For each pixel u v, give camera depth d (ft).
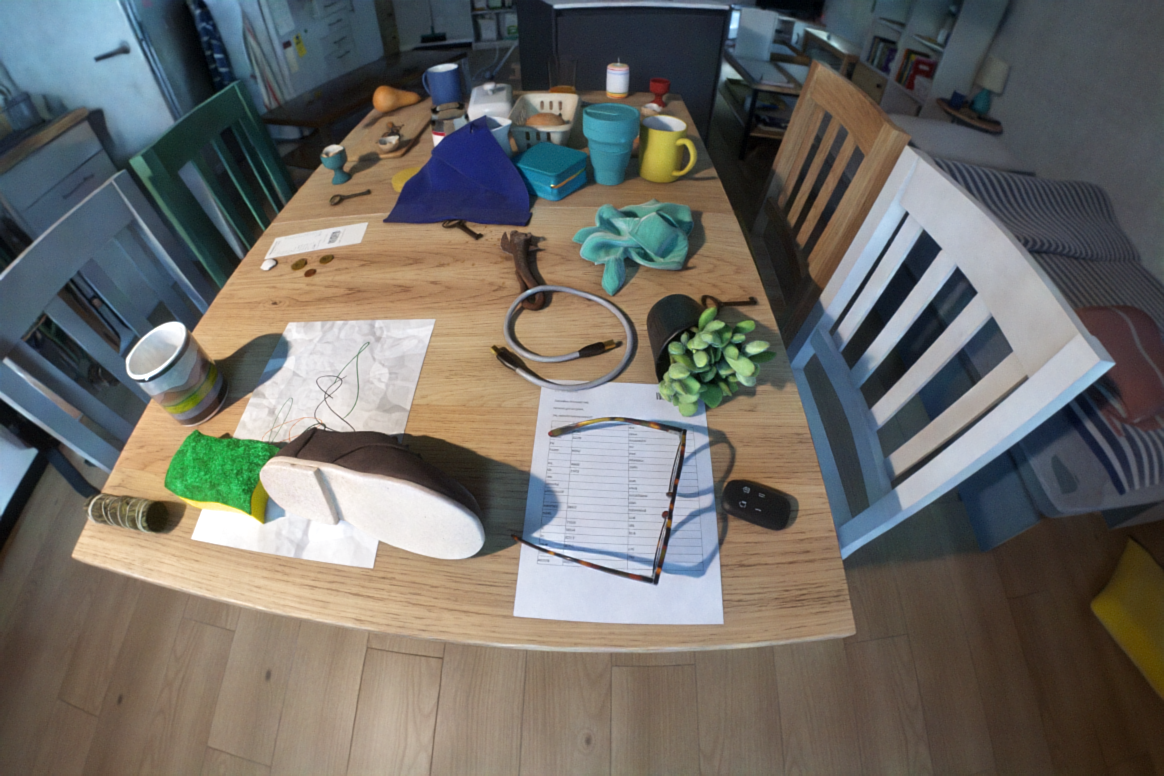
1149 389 2.145
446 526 1.116
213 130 2.611
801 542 1.220
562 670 3.069
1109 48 3.878
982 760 2.334
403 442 1.444
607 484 1.351
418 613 1.118
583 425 1.398
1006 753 2.325
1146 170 3.767
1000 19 5.631
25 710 2.365
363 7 10.495
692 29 4.616
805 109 2.860
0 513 3.154
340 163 2.454
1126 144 3.986
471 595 1.153
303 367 1.642
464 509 1.095
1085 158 4.701
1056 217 3.983
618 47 4.628
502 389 1.572
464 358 1.659
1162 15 3.038
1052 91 5.036
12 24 3.095
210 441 1.323
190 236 2.440
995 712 2.535
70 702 2.498
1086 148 4.649
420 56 8.188
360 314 1.816
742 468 1.375
